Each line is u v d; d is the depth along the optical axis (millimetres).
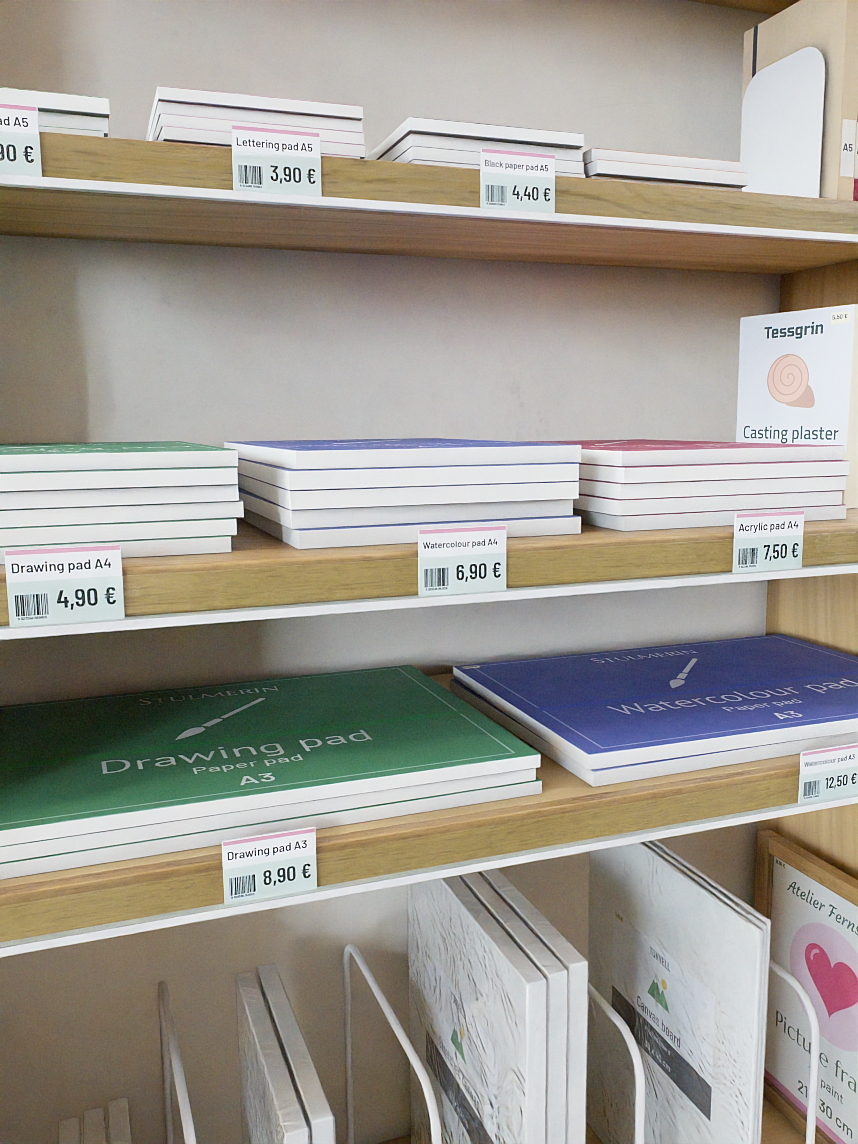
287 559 611
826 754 810
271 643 1037
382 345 1034
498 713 927
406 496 668
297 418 1013
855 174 931
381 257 1021
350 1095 1082
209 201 682
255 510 760
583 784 773
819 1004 1145
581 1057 830
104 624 570
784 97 968
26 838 622
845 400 879
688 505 749
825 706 885
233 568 600
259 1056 867
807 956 1159
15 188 639
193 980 1059
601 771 767
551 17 1048
